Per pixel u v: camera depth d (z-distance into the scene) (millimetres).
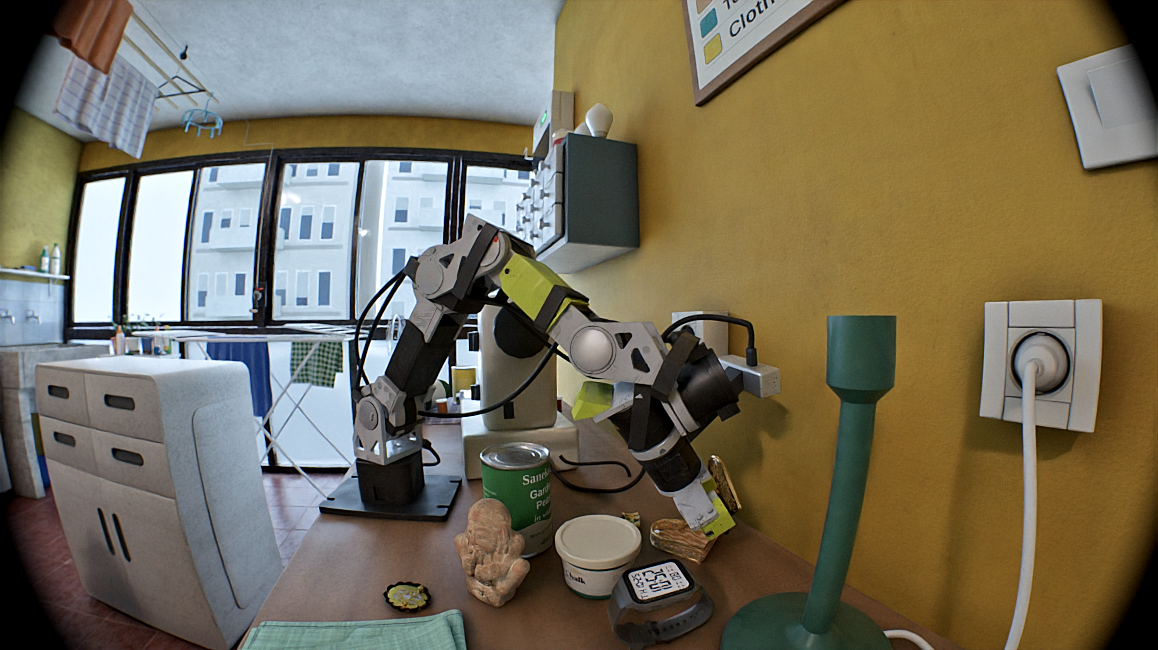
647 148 716
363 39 1388
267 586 826
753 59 402
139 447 545
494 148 2420
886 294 284
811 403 368
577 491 507
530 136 2508
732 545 349
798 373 388
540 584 299
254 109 1702
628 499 479
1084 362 105
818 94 331
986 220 189
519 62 1764
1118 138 81
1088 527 100
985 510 178
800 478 374
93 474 504
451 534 376
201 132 1647
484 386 555
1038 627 109
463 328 2359
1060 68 104
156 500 550
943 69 196
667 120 638
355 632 200
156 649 457
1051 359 116
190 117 1027
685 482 339
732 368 370
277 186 1937
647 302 734
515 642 224
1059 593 104
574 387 1188
